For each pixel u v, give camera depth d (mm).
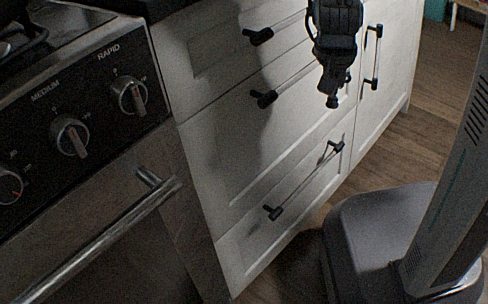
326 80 482
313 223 1196
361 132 1117
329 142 926
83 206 397
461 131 437
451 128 1428
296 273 1068
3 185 288
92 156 387
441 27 2181
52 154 346
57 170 358
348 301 761
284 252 1131
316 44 535
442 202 514
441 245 535
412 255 649
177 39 439
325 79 483
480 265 699
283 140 762
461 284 662
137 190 454
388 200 904
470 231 484
